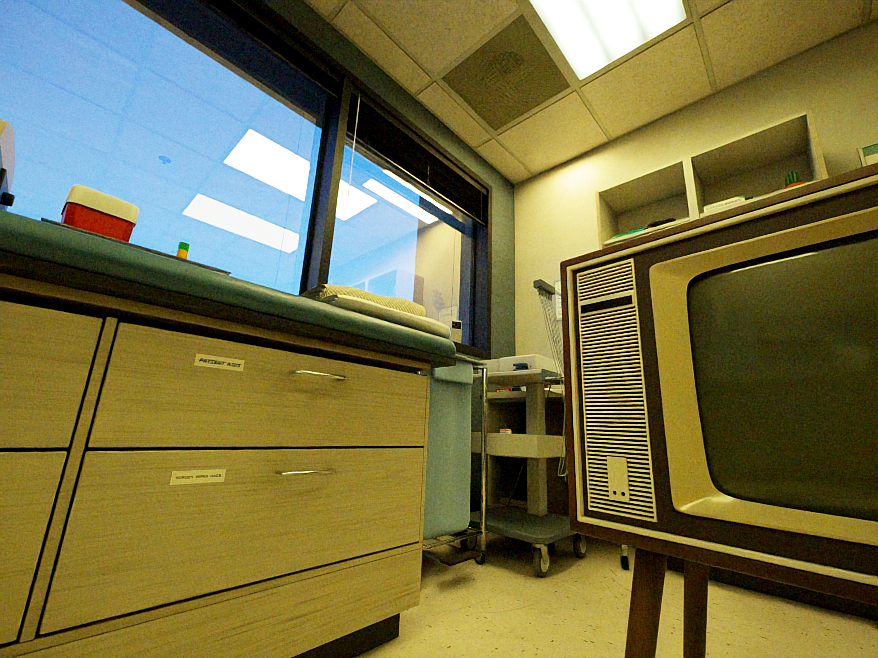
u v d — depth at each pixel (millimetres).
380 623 940
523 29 2049
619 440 551
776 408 442
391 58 2170
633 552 1767
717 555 436
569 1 1849
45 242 543
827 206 432
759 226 475
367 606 887
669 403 508
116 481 597
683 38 1992
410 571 992
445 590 1264
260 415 768
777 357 450
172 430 658
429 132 2494
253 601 716
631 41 2022
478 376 1803
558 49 2080
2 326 532
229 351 743
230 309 721
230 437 723
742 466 455
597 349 596
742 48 2030
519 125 2605
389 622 959
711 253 506
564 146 2778
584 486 570
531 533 1440
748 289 485
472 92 2377
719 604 1248
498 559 1591
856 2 1797
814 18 1872
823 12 1844
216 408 712
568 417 602
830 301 426
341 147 1939
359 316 932
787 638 1050
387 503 964
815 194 437
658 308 541
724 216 499
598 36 2005
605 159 2715
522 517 1702
